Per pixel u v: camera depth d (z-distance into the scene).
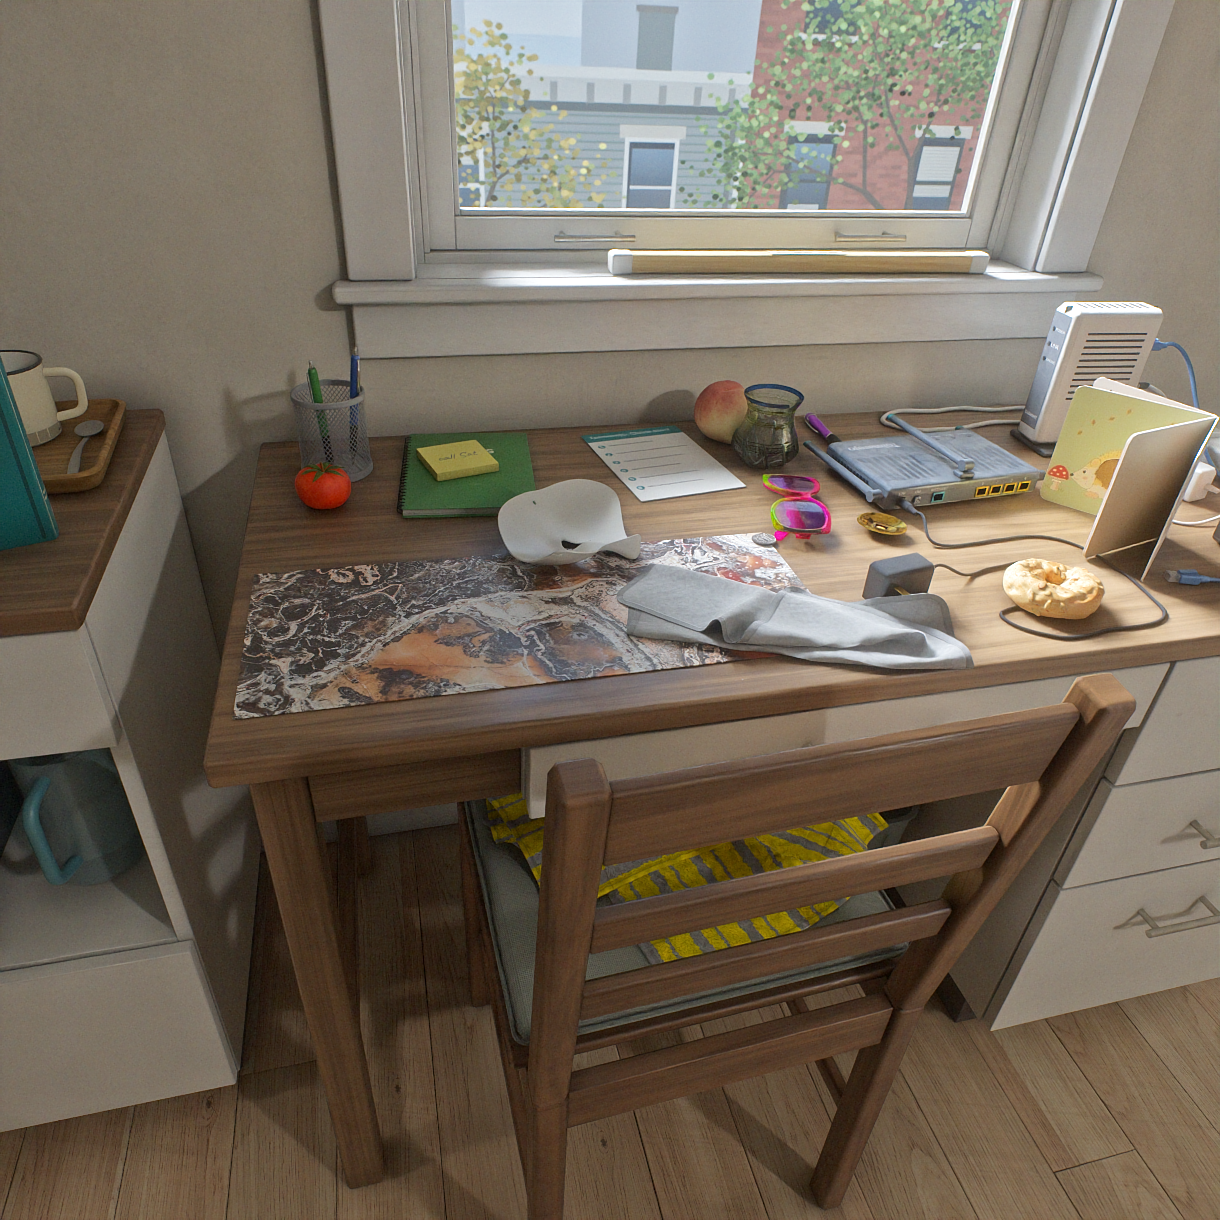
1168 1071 1.262
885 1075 0.918
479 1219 1.066
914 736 0.552
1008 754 0.589
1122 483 0.914
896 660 0.772
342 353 1.101
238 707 0.691
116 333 1.027
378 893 1.453
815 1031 0.839
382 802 0.751
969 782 0.600
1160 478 0.943
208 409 1.099
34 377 0.914
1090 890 1.066
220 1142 1.124
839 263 1.185
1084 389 1.000
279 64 0.925
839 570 0.915
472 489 1.004
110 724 0.788
